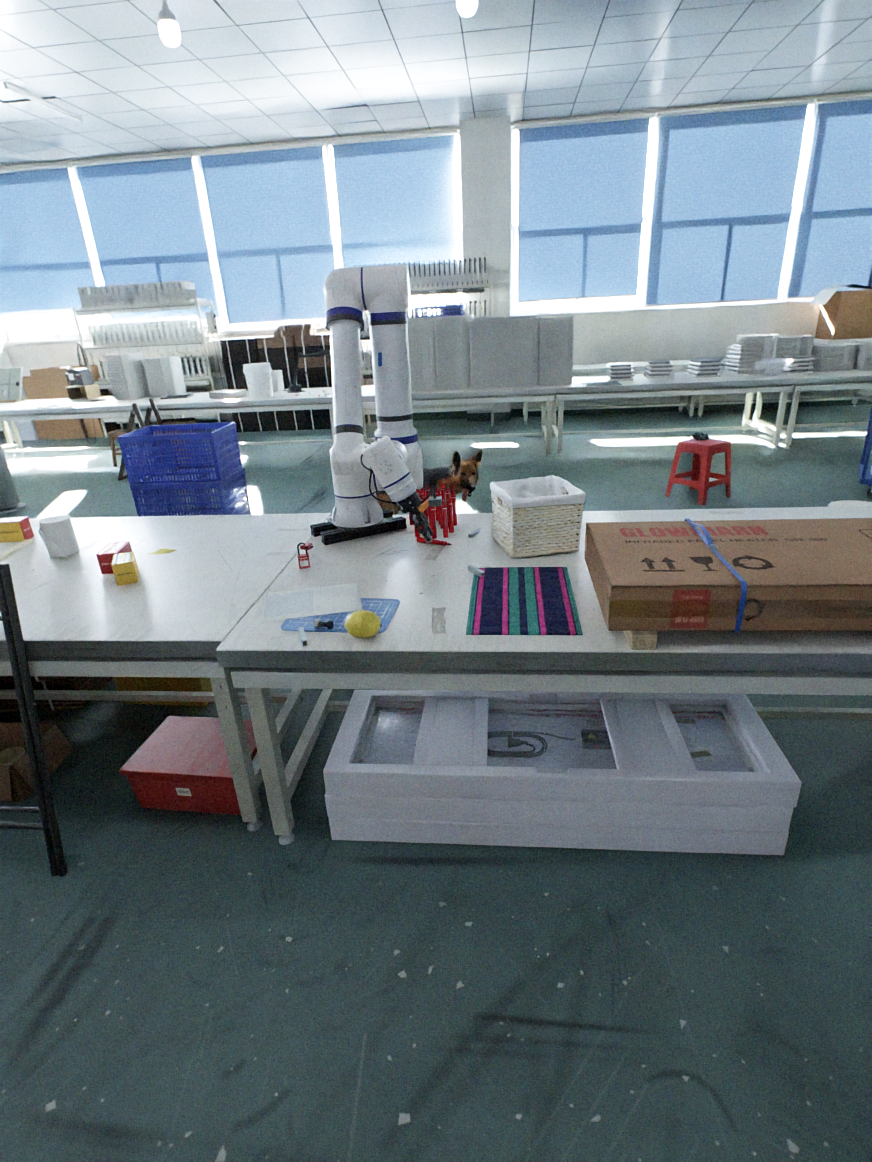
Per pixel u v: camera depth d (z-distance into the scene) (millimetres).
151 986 1560
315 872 1858
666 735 1941
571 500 2057
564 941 1617
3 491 5819
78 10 4717
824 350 6723
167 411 7142
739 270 8497
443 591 1900
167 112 7044
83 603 1952
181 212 8853
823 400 8738
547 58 6108
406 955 1603
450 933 1654
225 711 1827
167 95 6533
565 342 6632
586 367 8690
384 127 8038
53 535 2336
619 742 1920
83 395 8230
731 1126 1239
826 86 7376
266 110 7157
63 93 6322
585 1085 1316
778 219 8217
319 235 8807
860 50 6335
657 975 1524
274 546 2361
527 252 8649
